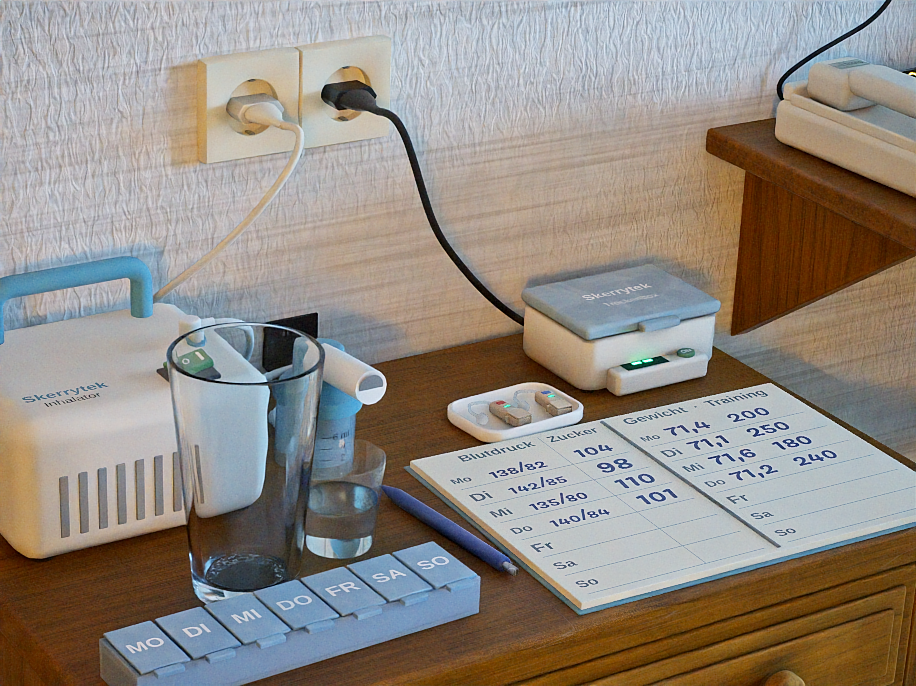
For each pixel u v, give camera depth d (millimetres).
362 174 1594
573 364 1593
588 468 1477
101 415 1325
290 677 1241
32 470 1309
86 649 1259
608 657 1365
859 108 1672
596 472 1472
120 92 1471
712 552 1378
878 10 1759
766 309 1787
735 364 1657
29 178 1459
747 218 1787
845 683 1478
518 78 1636
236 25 1499
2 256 1468
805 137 1679
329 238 1598
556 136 1673
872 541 1414
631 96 1697
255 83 1519
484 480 1455
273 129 1530
